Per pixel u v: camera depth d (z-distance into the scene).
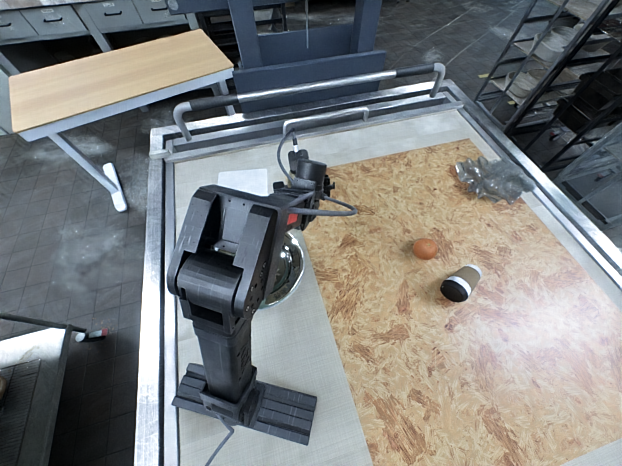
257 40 0.814
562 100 1.747
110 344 1.409
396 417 0.514
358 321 0.608
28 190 1.951
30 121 1.244
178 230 0.733
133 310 1.502
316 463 0.479
